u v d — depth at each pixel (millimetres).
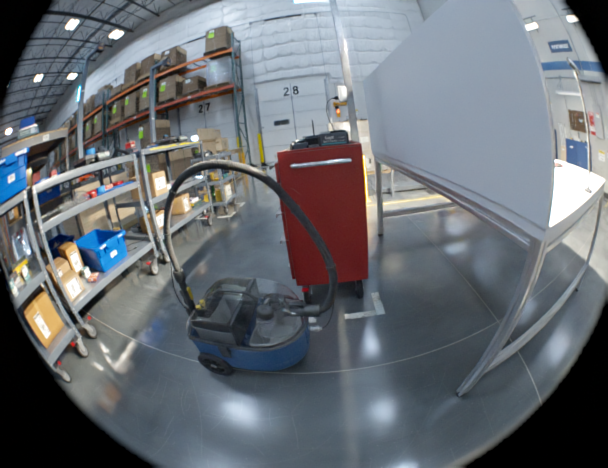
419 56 821
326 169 1223
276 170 1236
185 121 9782
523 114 332
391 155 1531
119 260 1387
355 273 1342
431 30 643
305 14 8544
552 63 1965
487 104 477
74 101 9427
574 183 431
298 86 9372
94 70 8964
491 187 525
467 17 400
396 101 1254
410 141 1153
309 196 1254
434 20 590
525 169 363
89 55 1104
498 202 493
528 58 239
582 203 270
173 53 7736
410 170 1229
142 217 2005
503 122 423
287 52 9000
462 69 549
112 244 1309
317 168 1223
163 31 8674
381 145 1753
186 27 8710
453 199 798
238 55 8692
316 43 8902
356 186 1235
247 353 773
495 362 415
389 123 1466
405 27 8481
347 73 1607
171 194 831
